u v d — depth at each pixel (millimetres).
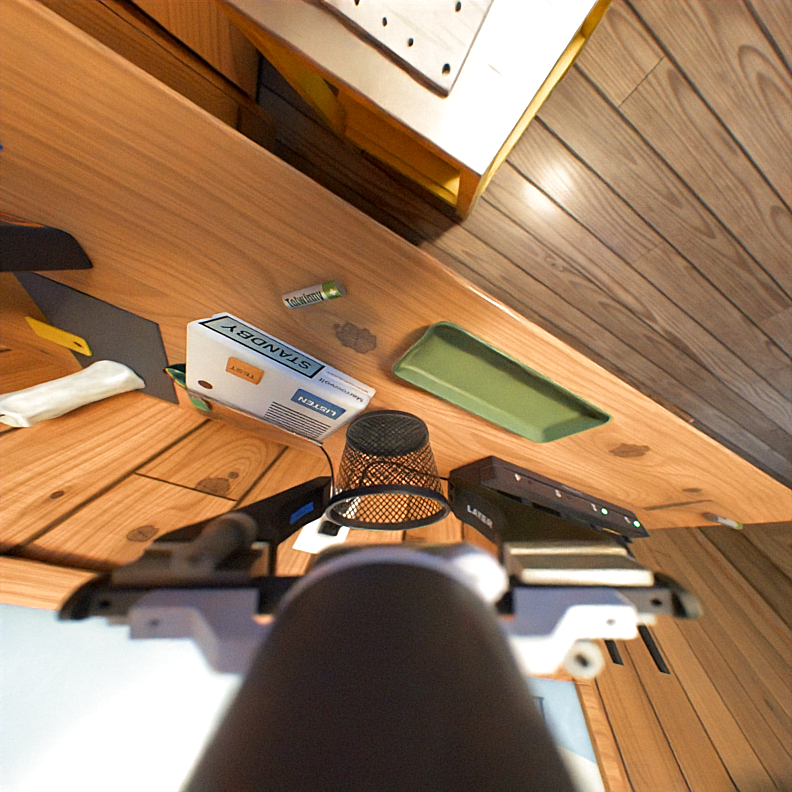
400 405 264
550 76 382
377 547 61
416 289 161
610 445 255
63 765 153
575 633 58
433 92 243
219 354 189
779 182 496
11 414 214
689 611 62
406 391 244
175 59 357
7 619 179
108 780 156
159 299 205
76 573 204
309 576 53
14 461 246
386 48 225
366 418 196
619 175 526
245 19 240
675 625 554
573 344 856
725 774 362
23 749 151
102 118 121
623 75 433
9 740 151
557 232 621
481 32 213
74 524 235
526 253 668
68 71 110
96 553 228
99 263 187
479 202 601
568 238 626
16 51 108
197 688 196
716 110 444
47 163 140
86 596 62
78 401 255
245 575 66
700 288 662
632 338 803
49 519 229
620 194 549
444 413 261
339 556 60
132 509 262
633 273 662
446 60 223
